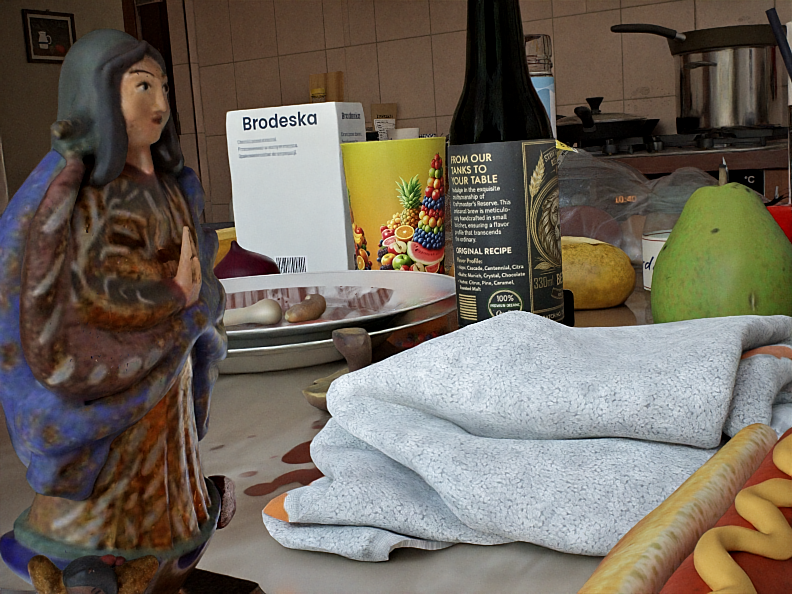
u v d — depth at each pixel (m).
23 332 0.151
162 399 0.174
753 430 0.237
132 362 0.161
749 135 2.269
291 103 3.416
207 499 0.191
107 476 0.169
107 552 0.166
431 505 0.294
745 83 2.333
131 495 0.170
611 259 0.674
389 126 3.136
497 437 0.309
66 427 0.157
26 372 0.159
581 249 0.680
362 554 0.281
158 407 0.174
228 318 0.608
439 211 0.738
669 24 2.687
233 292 0.704
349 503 0.285
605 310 0.675
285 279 0.727
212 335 0.183
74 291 0.155
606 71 2.802
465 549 0.293
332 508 0.286
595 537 0.271
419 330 0.648
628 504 0.274
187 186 0.186
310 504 0.292
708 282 0.463
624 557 0.166
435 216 0.734
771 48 2.342
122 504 0.169
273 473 0.375
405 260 0.728
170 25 3.603
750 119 2.345
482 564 0.281
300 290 0.702
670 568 0.170
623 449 0.289
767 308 0.460
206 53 3.587
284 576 0.282
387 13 3.155
